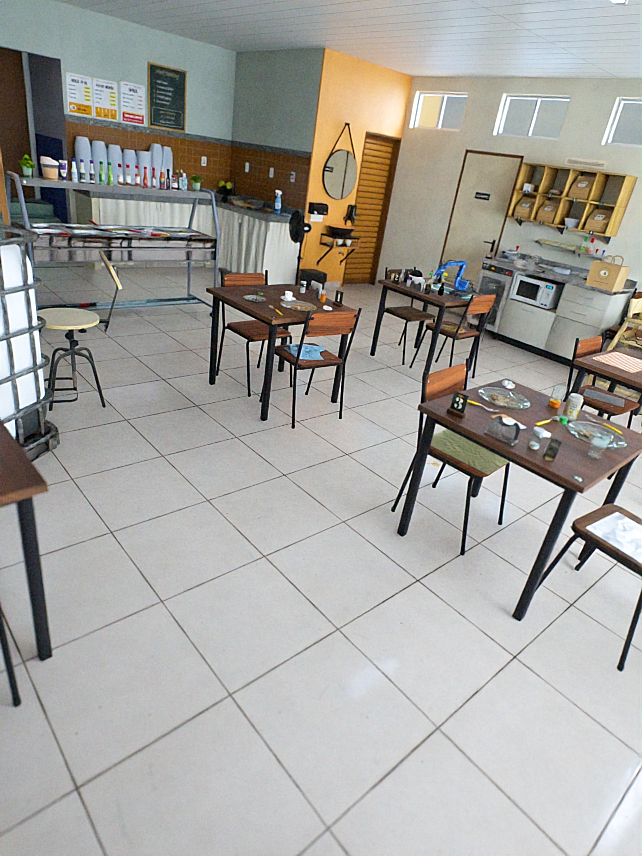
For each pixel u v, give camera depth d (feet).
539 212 20.214
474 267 23.585
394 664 6.824
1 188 14.398
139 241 16.173
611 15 12.083
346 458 11.367
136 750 5.443
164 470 10.017
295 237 21.681
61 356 11.289
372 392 14.855
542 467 6.899
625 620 8.129
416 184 24.949
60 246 14.813
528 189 20.314
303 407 13.352
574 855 5.137
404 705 6.322
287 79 22.525
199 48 23.542
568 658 7.308
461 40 16.330
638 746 6.266
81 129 21.914
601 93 18.583
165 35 22.467
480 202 22.753
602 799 5.654
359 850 4.926
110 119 22.456
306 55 21.454
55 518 8.405
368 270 27.766
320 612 7.430
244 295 12.605
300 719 5.985
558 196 19.438
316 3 14.770
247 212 23.213
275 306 12.108
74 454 10.078
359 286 27.291
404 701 6.369
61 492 9.006
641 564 6.946
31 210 23.968
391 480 10.821
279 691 6.259
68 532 8.162
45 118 22.972
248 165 25.589
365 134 23.568
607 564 9.318
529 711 6.483
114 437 10.824
